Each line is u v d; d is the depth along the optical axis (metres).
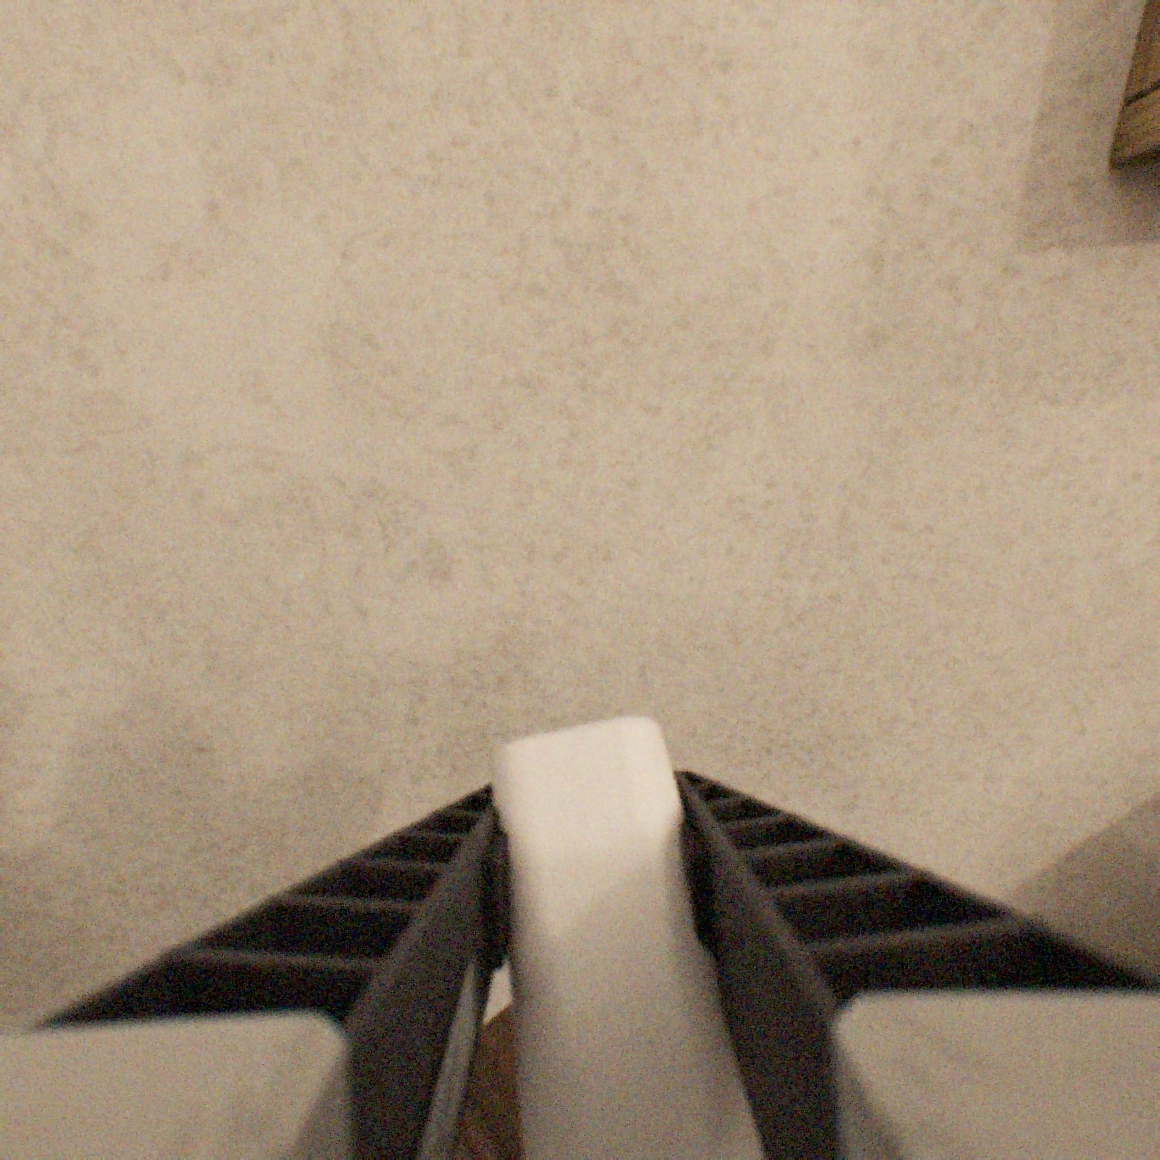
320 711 0.337
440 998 0.051
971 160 0.247
